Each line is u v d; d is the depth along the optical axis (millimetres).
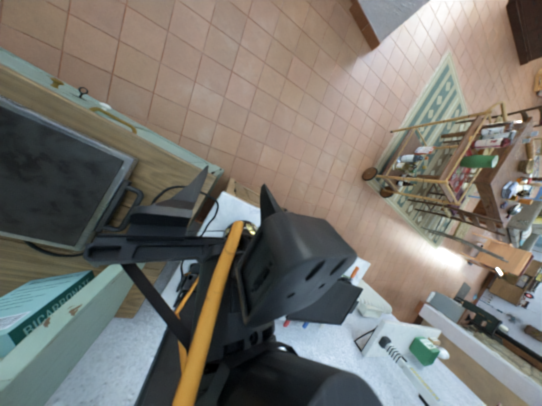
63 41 775
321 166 1564
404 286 3022
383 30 1286
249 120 1198
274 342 90
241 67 1092
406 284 3035
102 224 324
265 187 191
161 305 100
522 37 2290
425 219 2672
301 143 1415
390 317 1537
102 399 298
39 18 732
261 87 1172
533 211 3473
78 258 346
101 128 309
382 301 1490
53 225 293
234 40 1039
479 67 2186
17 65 511
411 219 2492
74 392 289
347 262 65
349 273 823
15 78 257
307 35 1209
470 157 1154
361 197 1909
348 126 1571
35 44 745
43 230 289
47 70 778
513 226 3601
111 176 307
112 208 324
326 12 1219
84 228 311
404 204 2307
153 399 204
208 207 1240
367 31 1343
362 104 1570
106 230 353
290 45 1178
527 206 3571
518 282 4821
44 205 282
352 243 2064
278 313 63
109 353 354
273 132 1292
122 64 870
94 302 208
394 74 1632
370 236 2182
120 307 403
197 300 96
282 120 1296
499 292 4986
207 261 104
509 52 2394
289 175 1449
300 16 1155
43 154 266
